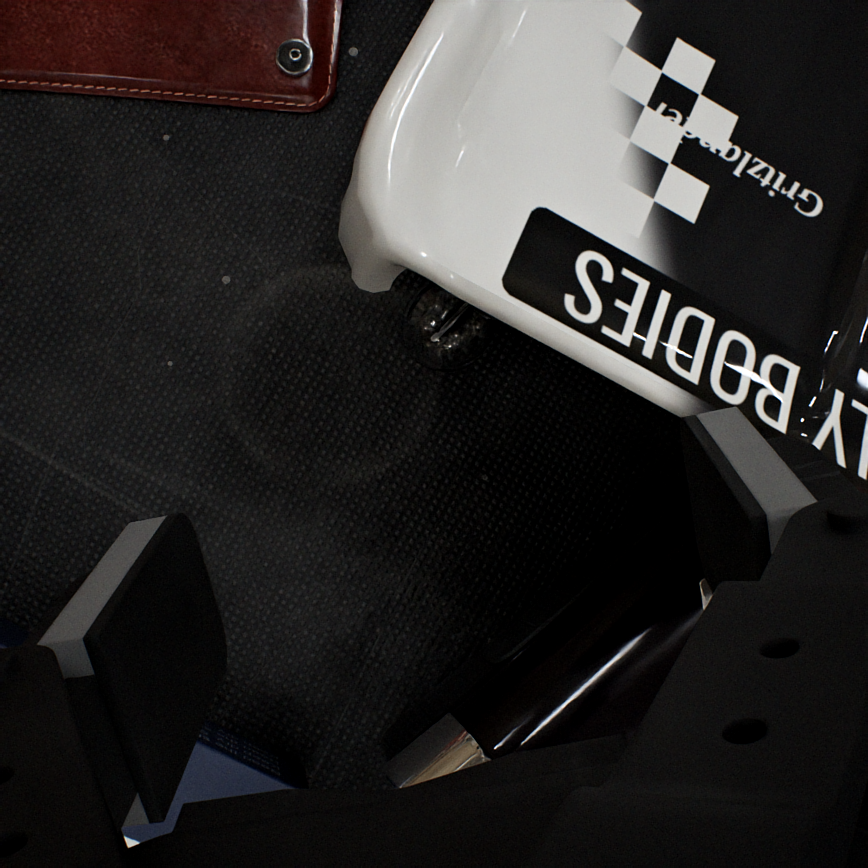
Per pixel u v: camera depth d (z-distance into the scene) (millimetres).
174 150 282
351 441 284
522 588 289
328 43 288
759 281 189
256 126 286
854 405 188
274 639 277
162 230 280
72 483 272
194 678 131
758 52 198
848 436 184
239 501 279
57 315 274
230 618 276
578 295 177
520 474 291
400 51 294
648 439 298
